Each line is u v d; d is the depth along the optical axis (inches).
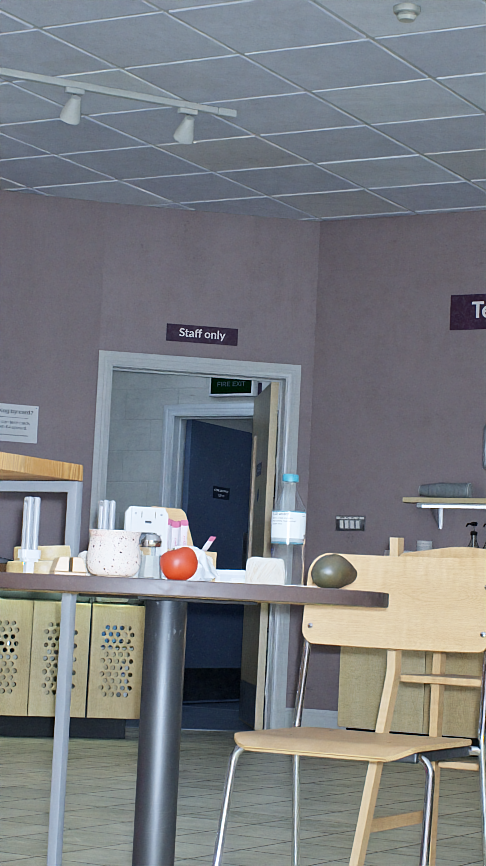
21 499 418.34
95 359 426.15
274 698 427.55
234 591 119.80
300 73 319.14
